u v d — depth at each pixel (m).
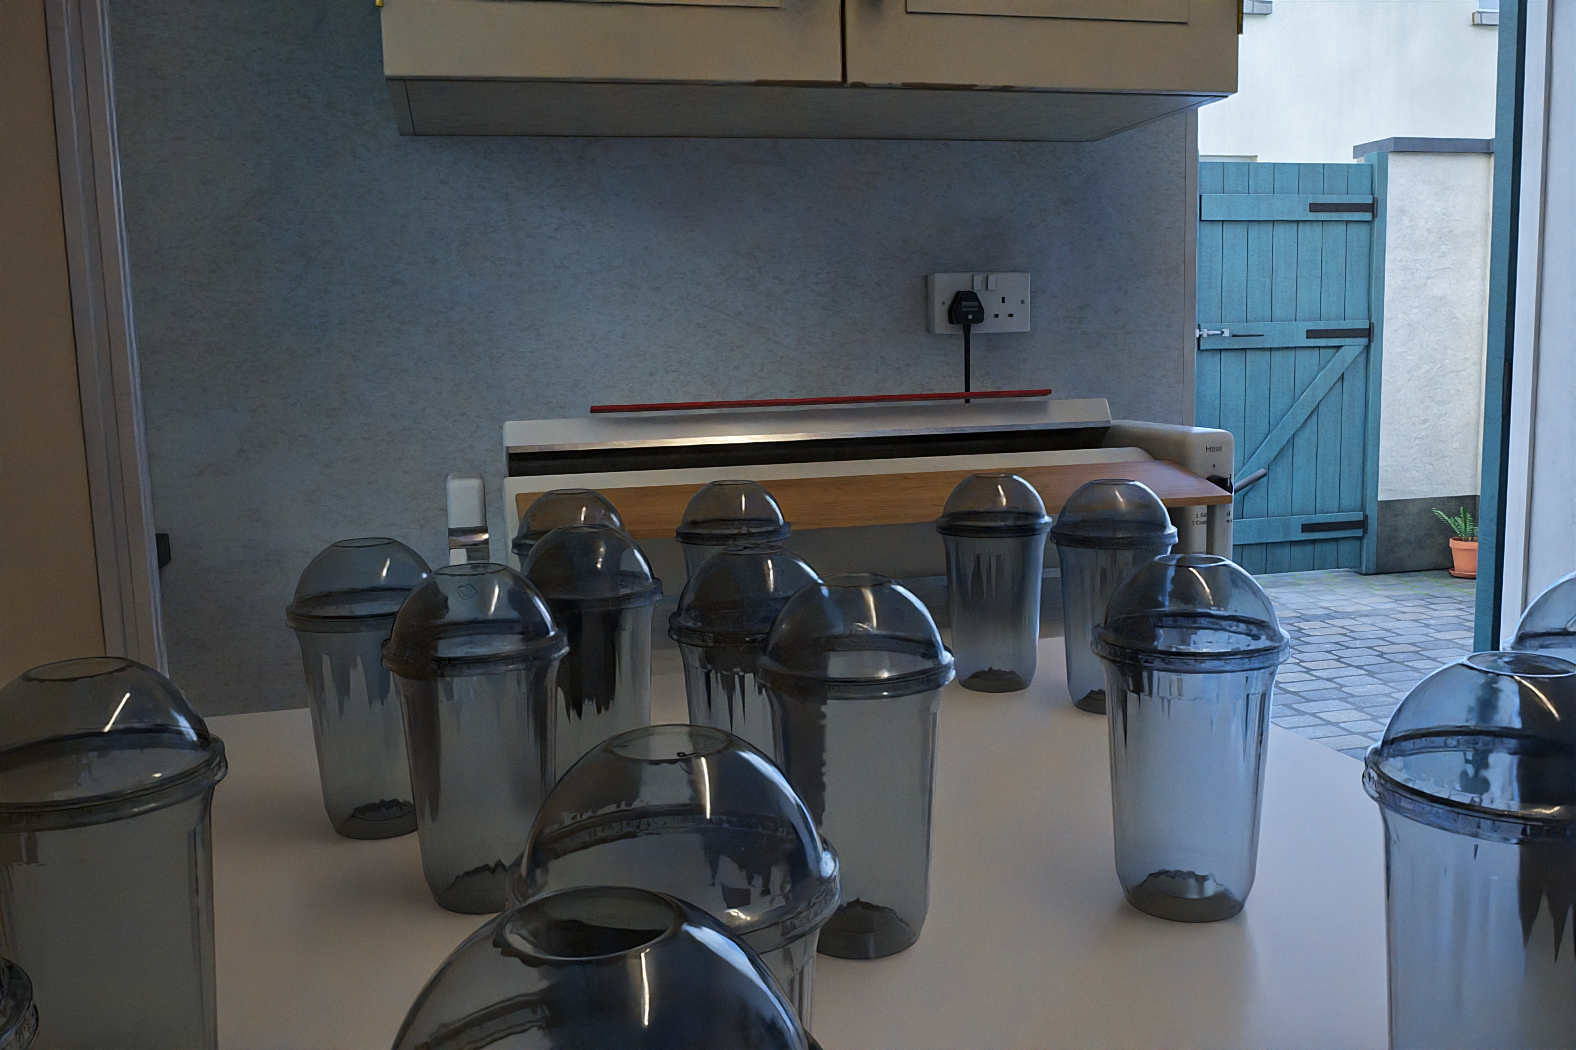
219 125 1.671
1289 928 0.686
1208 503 1.519
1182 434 1.646
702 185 1.825
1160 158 1.982
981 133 1.842
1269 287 5.855
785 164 1.849
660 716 1.116
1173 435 1.663
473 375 1.785
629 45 1.411
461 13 1.367
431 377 1.773
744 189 1.840
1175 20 1.552
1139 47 1.549
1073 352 1.988
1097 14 1.528
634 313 1.826
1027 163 1.933
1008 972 0.648
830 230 1.876
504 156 1.758
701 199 1.828
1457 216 6.014
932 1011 0.612
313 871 0.798
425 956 0.681
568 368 1.814
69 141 1.029
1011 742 1.018
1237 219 5.752
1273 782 0.910
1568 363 2.402
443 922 0.722
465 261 1.764
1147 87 1.557
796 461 1.716
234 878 0.789
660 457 1.663
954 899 0.735
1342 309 5.957
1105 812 0.862
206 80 1.661
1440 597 5.597
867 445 1.722
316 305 1.727
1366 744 3.634
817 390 1.902
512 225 1.772
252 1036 0.604
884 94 1.532
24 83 0.946
